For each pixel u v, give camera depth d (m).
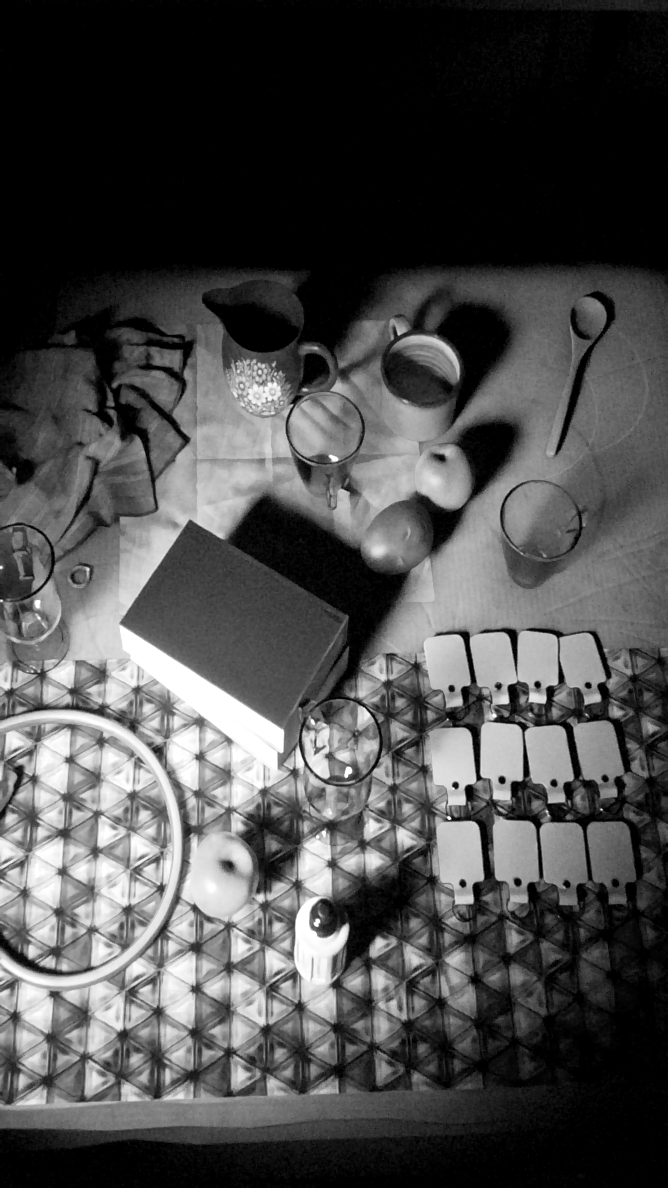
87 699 1.335
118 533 1.432
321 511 1.453
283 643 1.268
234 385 1.454
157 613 1.280
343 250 2.694
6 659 1.355
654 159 2.848
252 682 1.247
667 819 1.292
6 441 1.469
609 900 1.242
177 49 2.971
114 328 1.539
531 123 2.876
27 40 2.970
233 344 1.410
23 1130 1.365
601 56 3.003
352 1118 1.266
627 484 1.483
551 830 1.274
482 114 2.899
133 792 1.289
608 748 1.317
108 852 1.259
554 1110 1.275
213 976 1.206
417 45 3.002
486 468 1.488
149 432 1.480
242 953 1.217
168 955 1.214
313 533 1.439
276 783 1.298
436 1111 1.271
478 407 1.529
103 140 2.825
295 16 3.037
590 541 1.445
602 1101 1.281
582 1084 1.191
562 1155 1.481
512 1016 1.197
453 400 1.471
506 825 1.275
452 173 2.810
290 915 1.235
